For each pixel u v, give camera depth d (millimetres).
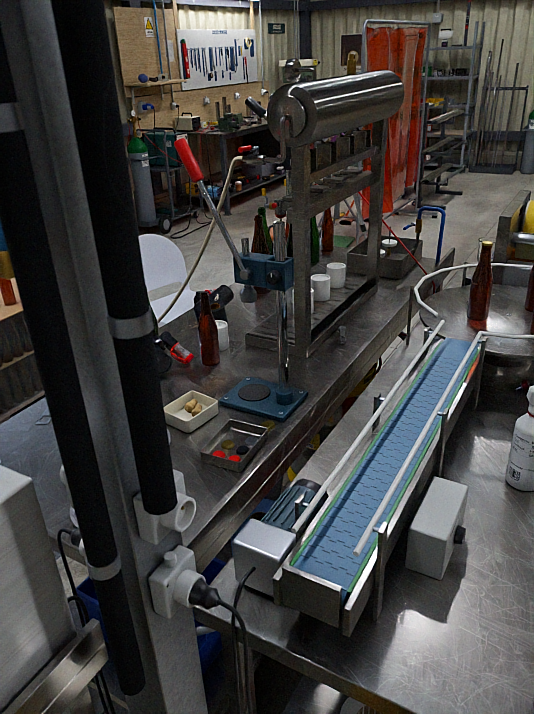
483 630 958
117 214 565
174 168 6226
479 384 1506
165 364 1737
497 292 1894
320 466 1348
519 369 1705
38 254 567
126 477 760
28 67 532
